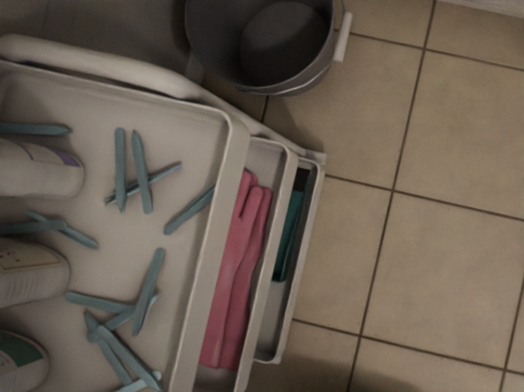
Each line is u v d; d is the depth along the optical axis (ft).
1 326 2.221
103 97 2.279
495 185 4.369
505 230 4.337
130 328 2.196
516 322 4.275
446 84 4.453
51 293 2.117
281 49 4.525
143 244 2.221
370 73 4.488
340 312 4.344
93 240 2.222
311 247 4.396
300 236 4.050
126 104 2.272
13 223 2.234
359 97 4.476
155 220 2.227
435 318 4.307
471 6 4.107
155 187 2.238
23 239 2.222
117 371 2.172
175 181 2.236
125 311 2.154
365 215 4.397
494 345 4.269
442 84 4.454
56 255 2.177
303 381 4.313
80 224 2.240
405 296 4.331
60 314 2.214
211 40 4.065
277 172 3.158
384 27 4.514
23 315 2.220
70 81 2.165
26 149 1.935
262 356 3.858
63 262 2.185
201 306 2.074
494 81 4.437
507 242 4.329
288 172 2.974
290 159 2.958
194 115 2.251
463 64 4.459
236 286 3.113
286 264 3.925
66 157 2.161
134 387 2.156
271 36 4.538
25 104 2.294
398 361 4.293
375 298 4.341
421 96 4.454
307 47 4.516
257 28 4.549
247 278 3.108
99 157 2.259
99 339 2.172
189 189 2.231
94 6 3.028
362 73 4.491
